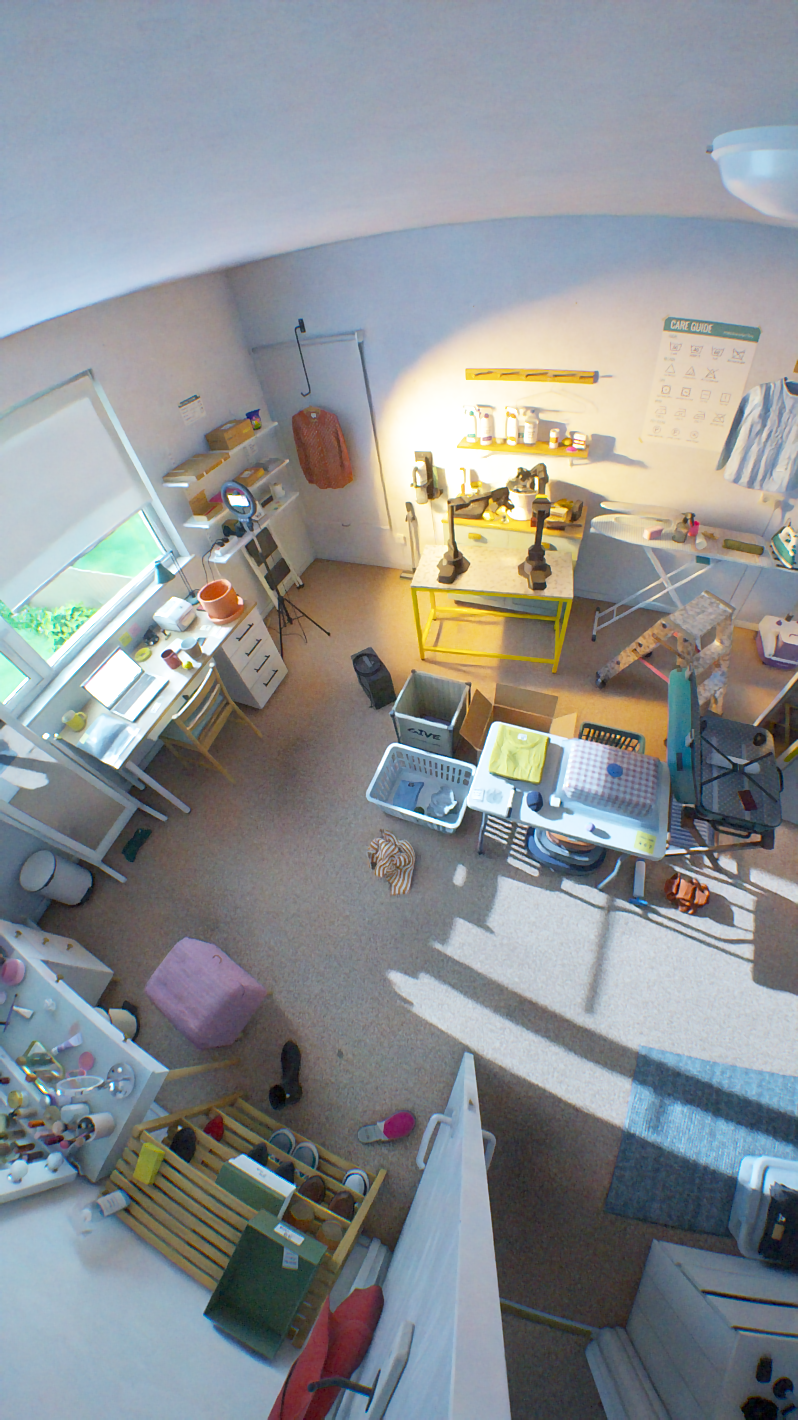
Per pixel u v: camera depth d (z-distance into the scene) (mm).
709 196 747
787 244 1327
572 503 2841
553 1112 1442
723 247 1460
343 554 4070
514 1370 808
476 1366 143
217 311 2401
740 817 1652
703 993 1631
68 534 2028
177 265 1199
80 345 1740
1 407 1521
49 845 2228
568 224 1646
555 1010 1704
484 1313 196
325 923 2083
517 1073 1562
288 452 3334
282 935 2062
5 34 69
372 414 2871
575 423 2426
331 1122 1506
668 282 1678
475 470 2931
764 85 167
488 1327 181
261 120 237
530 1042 1635
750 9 92
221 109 201
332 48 150
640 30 131
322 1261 752
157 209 425
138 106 163
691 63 159
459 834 2307
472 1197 393
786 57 125
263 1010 1834
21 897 2078
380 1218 1245
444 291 2103
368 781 2585
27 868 2014
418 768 2502
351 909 2116
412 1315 315
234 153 300
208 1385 428
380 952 1966
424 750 2570
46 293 770
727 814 1672
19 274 481
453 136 355
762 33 109
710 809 1700
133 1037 1746
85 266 642
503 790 1691
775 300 1524
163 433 2363
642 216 1501
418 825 2369
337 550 4058
